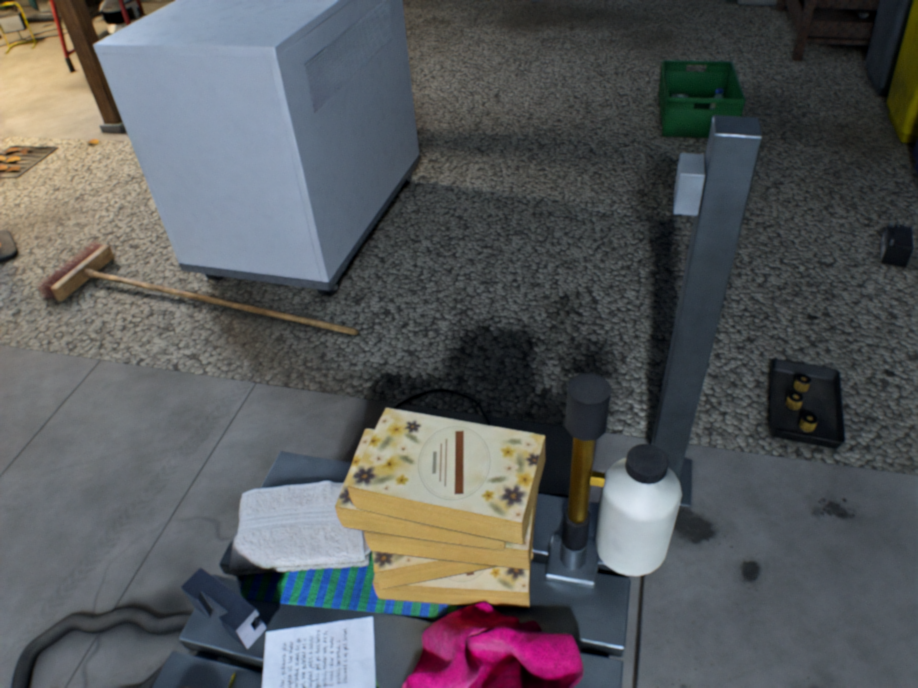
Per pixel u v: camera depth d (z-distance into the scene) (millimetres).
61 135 3829
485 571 775
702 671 1464
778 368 2110
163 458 2005
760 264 2525
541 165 3182
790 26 4432
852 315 2286
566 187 3019
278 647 765
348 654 754
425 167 3236
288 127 1996
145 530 1821
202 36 1955
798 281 2438
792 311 2320
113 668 1543
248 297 2565
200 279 2672
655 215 2811
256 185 2174
